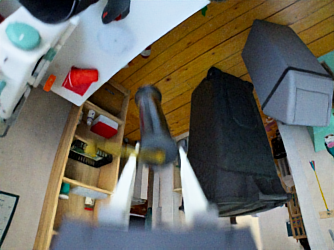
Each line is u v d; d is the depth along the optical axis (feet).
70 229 0.322
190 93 6.371
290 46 3.348
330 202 4.209
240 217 18.277
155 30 1.966
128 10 1.731
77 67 2.375
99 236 0.320
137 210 13.500
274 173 4.059
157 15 1.811
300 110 2.885
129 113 7.307
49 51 1.458
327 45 4.340
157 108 0.938
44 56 1.454
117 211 0.387
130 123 7.904
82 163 4.874
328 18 3.732
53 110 4.786
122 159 8.349
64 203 4.042
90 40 2.038
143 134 0.735
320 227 4.120
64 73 2.449
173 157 0.692
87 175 4.859
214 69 5.128
